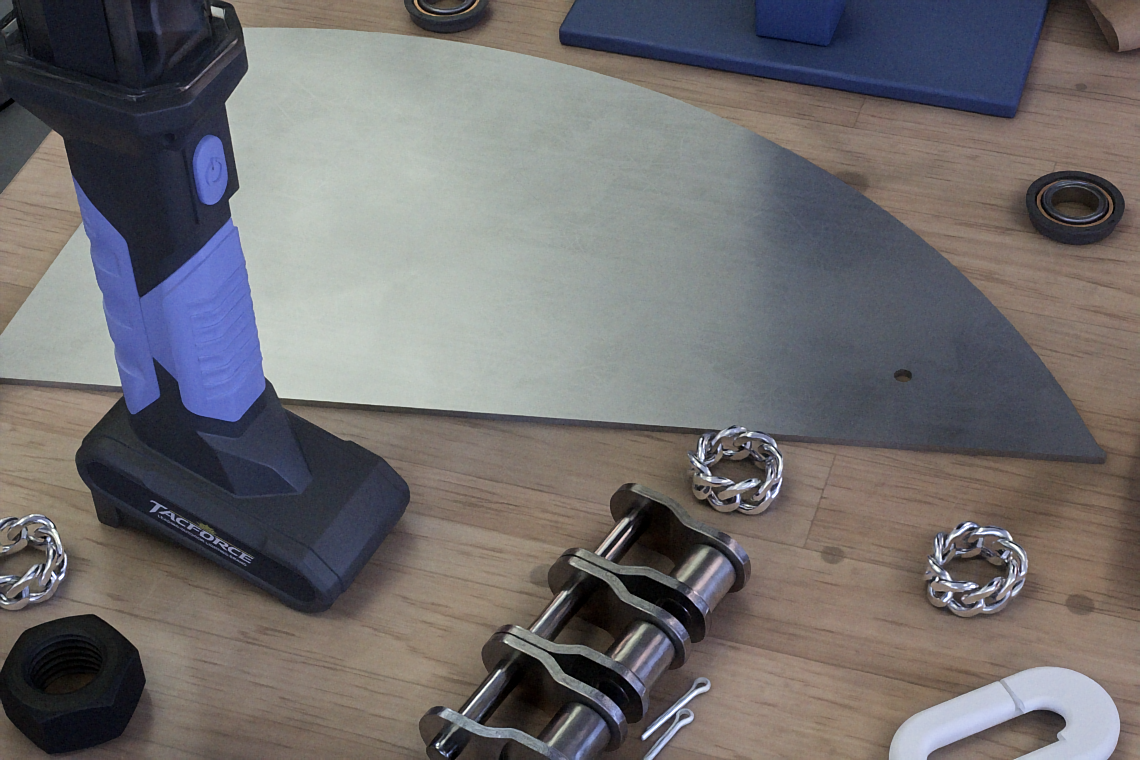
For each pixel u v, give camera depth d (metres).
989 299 0.780
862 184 0.828
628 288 0.787
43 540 0.709
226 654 0.678
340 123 0.860
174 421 0.670
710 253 0.798
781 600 0.686
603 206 0.819
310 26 0.912
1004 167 0.832
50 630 0.662
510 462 0.732
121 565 0.706
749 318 0.773
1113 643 0.670
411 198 0.826
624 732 0.637
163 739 0.656
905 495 0.715
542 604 0.688
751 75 0.878
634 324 0.773
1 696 0.653
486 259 0.800
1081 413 0.739
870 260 0.793
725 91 0.871
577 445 0.737
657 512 0.689
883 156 0.839
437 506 0.719
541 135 0.851
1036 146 0.840
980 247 0.800
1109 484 0.716
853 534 0.704
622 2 0.903
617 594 0.659
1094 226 0.795
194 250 0.624
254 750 0.652
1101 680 0.660
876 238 0.801
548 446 0.737
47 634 0.661
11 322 0.785
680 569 0.670
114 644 0.657
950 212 0.815
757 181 0.826
